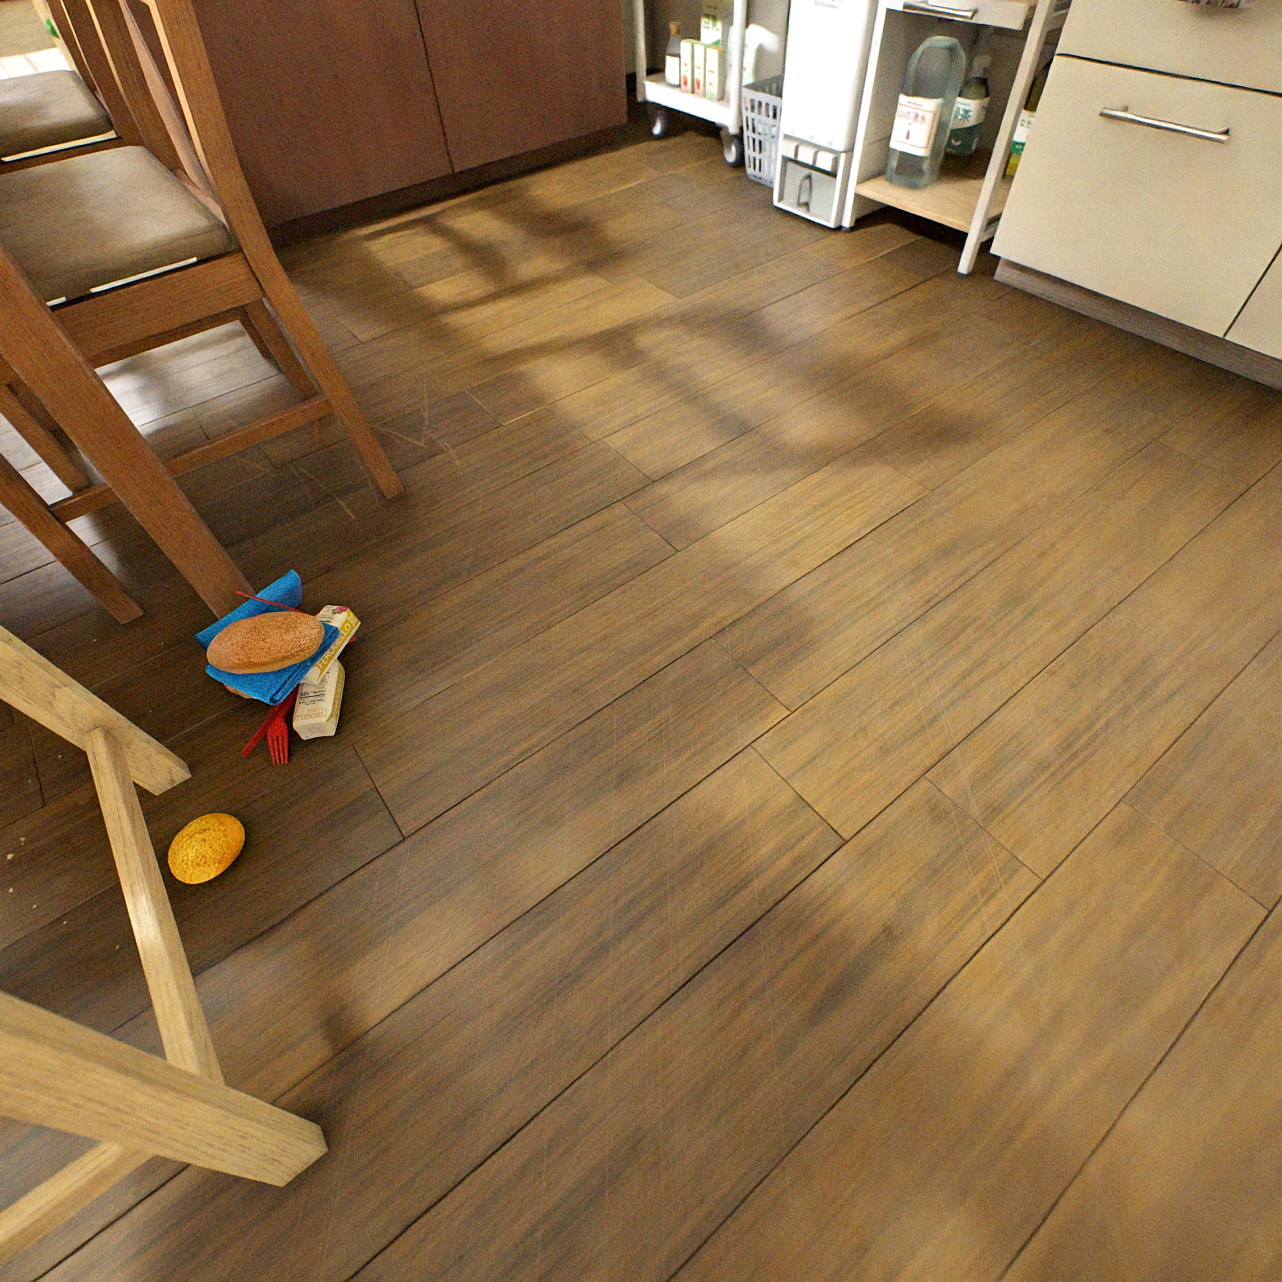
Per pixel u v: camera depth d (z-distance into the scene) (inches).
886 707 33.44
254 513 44.63
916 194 62.02
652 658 35.90
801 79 61.81
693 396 50.79
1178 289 47.87
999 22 48.30
